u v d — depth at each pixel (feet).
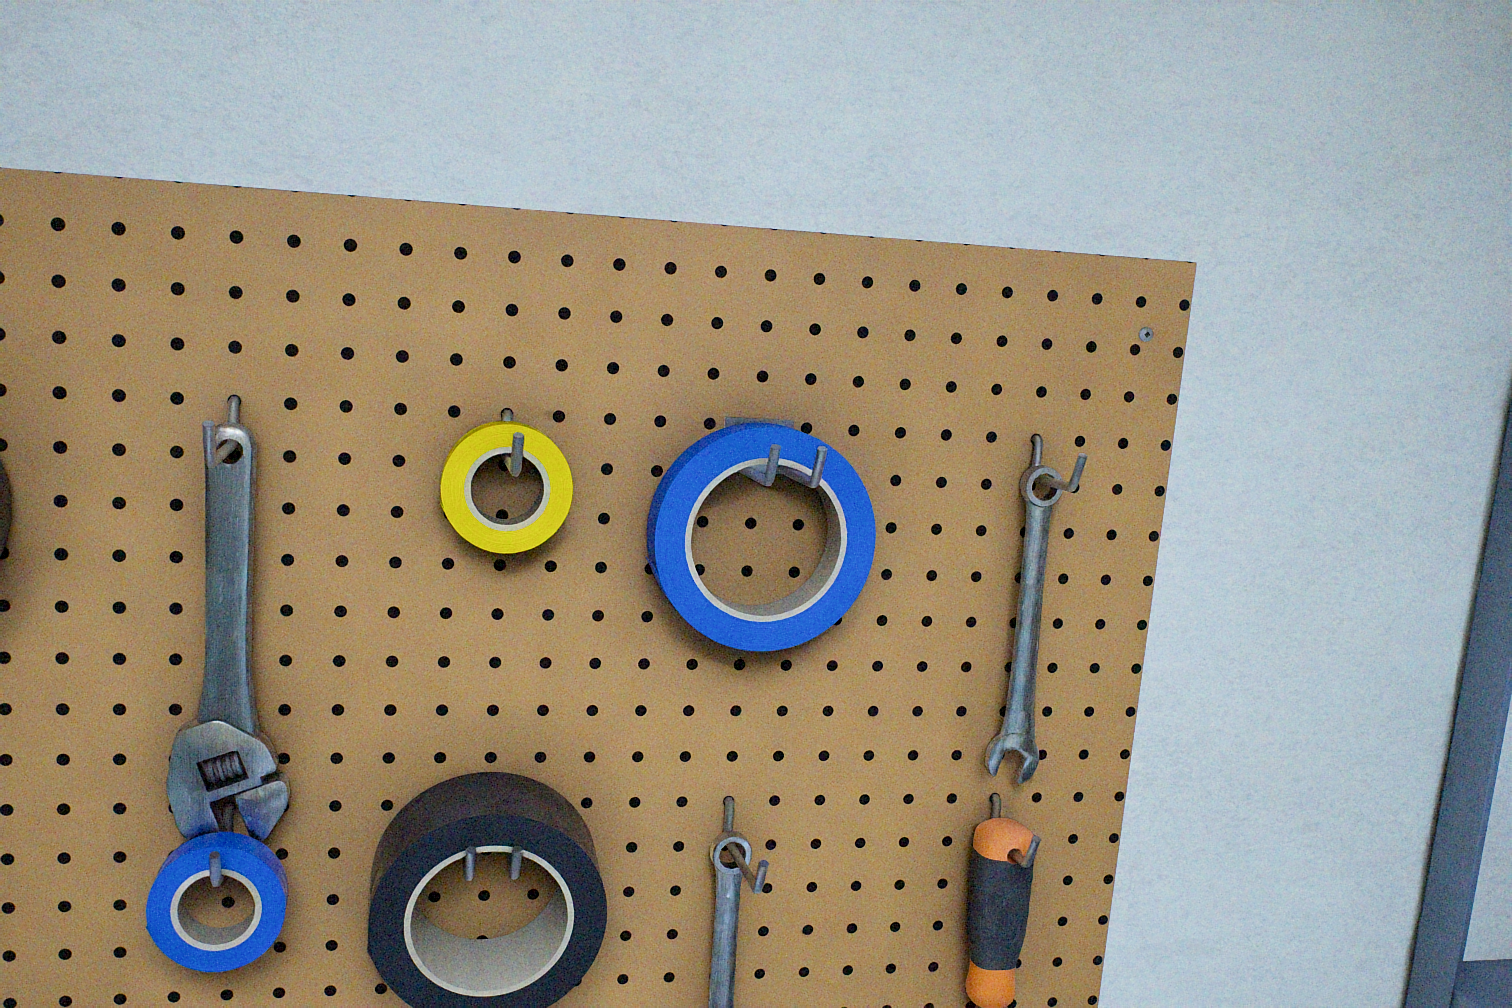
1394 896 3.060
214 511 2.259
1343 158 2.701
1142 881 2.918
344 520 2.361
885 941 2.729
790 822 2.639
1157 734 2.859
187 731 2.295
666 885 2.611
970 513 2.595
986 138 2.547
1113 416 2.618
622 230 2.365
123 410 2.256
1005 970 2.668
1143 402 2.625
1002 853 2.618
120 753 2.358
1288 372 2.764
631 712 2.532
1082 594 2.675
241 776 2.348
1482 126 2.749
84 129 2.238
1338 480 2.833
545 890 2.563
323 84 2.298
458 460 2.290
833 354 2.483
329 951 2.500
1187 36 2.589
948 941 2.759
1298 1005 3.062
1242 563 2.824
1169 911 2.946
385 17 2.298
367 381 2.326
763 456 2.373
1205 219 2.666
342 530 2.364
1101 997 2.952
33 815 2.348
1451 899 2.955
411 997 2.377
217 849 2.269
